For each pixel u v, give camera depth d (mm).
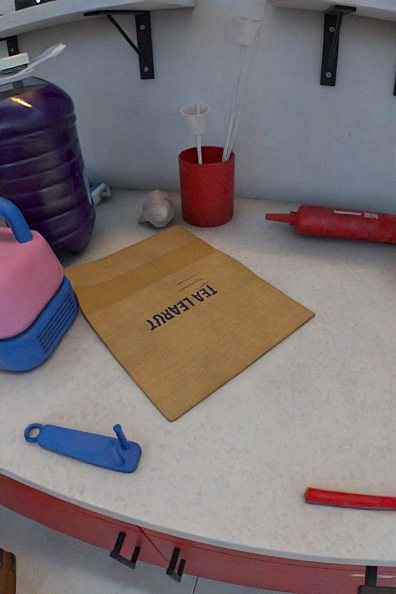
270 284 460
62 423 321
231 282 462
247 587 762
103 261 512
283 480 274
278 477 276
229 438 307
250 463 288
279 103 534
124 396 344
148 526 263
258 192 650
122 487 274
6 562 743
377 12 301
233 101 448
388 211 602
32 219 443
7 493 565
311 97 514
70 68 568
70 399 342
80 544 856
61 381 358
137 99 586
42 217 446
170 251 525
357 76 470
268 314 419
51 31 523
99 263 507
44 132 385
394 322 404
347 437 299
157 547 478
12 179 404
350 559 218
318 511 251
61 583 762
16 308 324
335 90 495
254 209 624
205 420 322
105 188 678
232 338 392
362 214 512
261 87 524
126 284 469
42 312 367
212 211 559
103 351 389
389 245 529
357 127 524
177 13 471
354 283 462
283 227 574
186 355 376
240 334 396
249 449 298
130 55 534
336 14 385
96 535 585
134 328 405
